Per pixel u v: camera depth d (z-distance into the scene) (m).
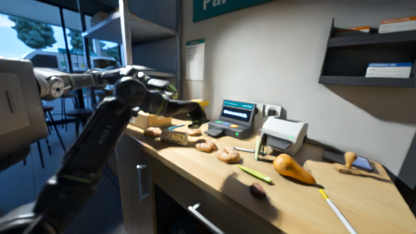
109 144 0.291
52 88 0.500
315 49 0.679
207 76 1.104
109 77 0.716
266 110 0.853
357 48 0.577
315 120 0.721
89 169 0.267
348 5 0.593
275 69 0.800
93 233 1.150
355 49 0.594
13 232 0.197
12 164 0.422
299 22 0.702
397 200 0.399
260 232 0.353
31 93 0.422
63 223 0.235
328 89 0.672
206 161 0.538
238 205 0.364
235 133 0.762
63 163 0.254
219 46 0.999
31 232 0.206
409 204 0.571
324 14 0.642
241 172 0.484
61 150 2.343
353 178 0.485
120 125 0.307
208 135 0.790
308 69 0.708
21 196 1.450
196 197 0.490
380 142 0.595
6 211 1.289
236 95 0.974
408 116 0.540
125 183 0.929
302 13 0.689
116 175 1.624
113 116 0.302
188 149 0.622
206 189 0.430
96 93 3.367
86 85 0.689
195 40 1.116
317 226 0.312
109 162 1.740
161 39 1.362
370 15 0.560
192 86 1.220
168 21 1.284
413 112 0.532
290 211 0.345
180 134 0.650
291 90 0.767
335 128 0.677
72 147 0.262
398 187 0.580
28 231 0.197
